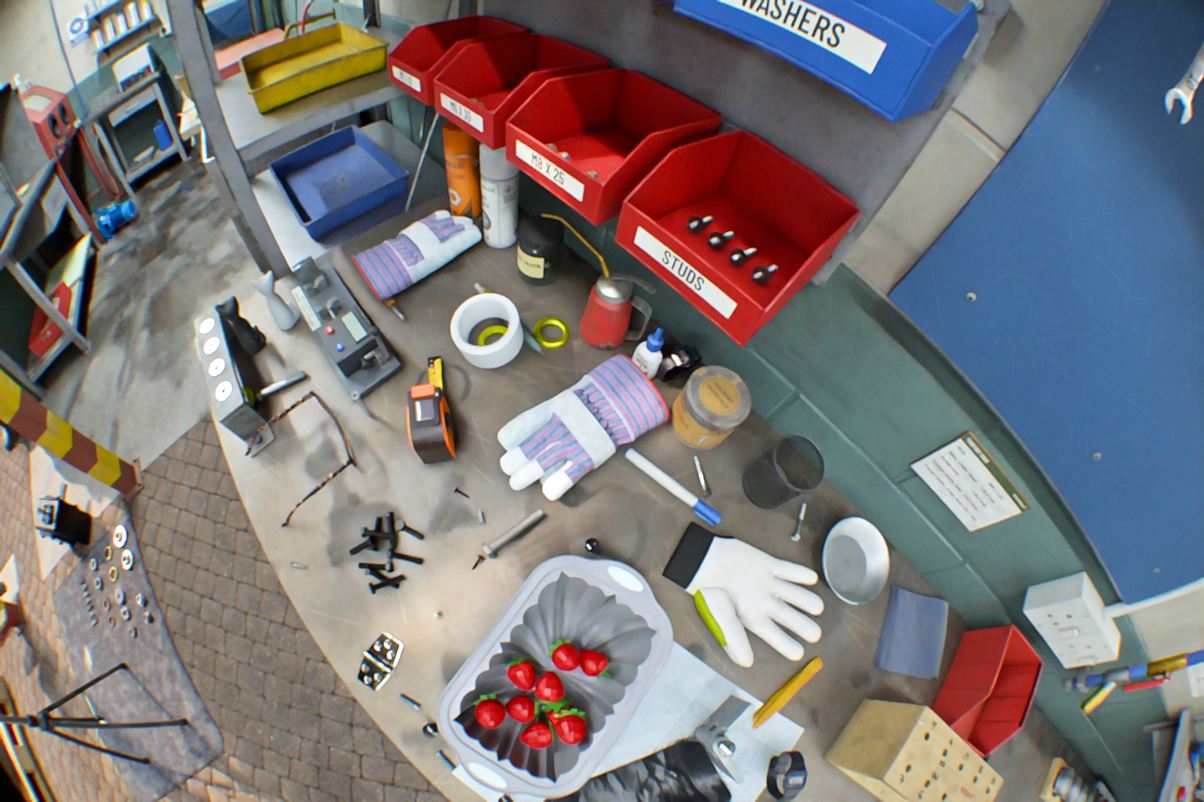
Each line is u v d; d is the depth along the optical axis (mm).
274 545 393
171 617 761
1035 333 256
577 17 418
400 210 817
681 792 337
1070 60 126
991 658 393
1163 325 146
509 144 385
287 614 955
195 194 1785
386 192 800
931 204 301
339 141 900
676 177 352
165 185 1783
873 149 303
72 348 1014
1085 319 211
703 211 412
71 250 1085
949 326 324
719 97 378
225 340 439
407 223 718
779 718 407
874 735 346
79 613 511
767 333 545
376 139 960
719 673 433
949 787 254
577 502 520
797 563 528
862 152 313
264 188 789
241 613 893
